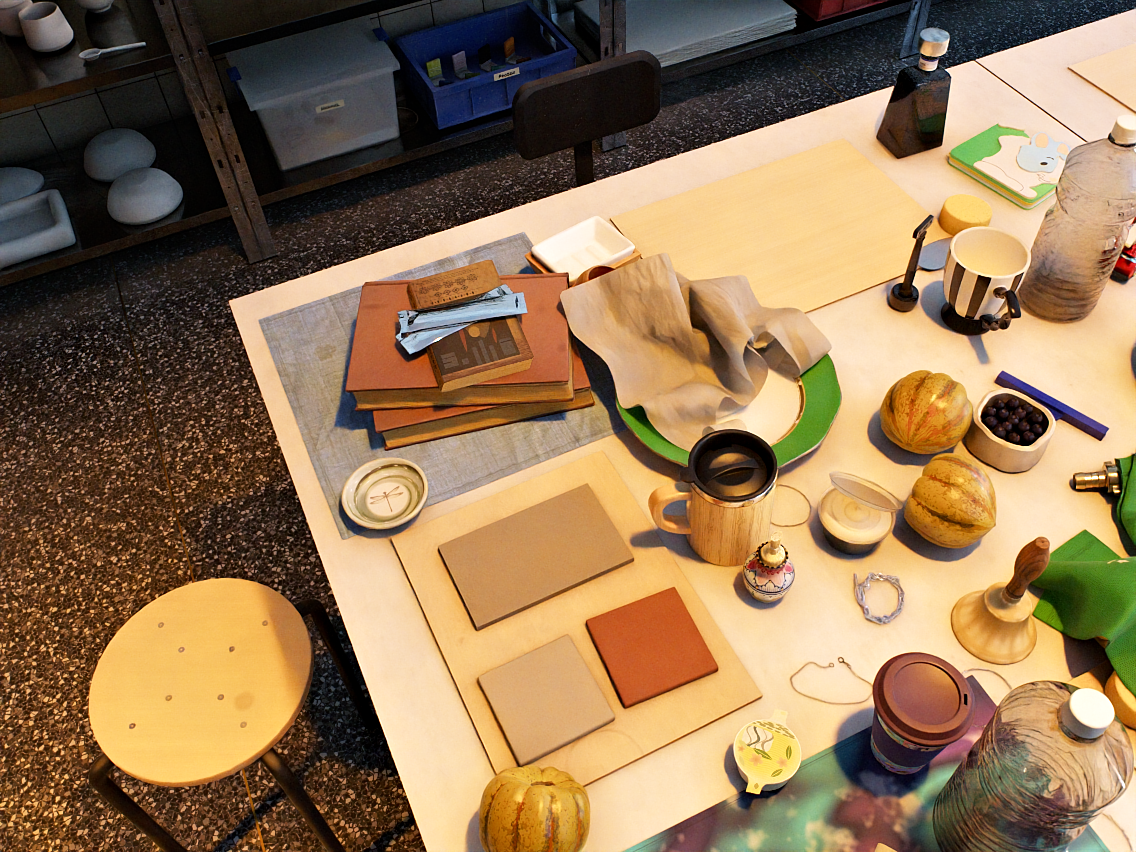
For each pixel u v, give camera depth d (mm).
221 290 2555
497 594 1054
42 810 1728
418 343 1170
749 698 979
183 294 2552
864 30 3216
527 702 976
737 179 1495
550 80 1801
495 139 2919
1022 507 1112
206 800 1729
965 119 1575
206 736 1319
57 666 1902
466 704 987
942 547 1084
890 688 861
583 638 1027
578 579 1062
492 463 1181
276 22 2223
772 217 1437
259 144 2628
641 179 1511
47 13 2197
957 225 1381
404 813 1702
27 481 2189
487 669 1010
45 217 2431
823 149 1534
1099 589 960
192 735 1321
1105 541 1080
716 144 1559
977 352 1262
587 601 1054
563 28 2934
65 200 2512
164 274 2604
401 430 1187
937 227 1409
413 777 949
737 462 1029
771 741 923
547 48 2776
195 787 1744
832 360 1263
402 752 965
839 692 985
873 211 1436
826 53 3139
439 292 1230
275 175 2539
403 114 2687
